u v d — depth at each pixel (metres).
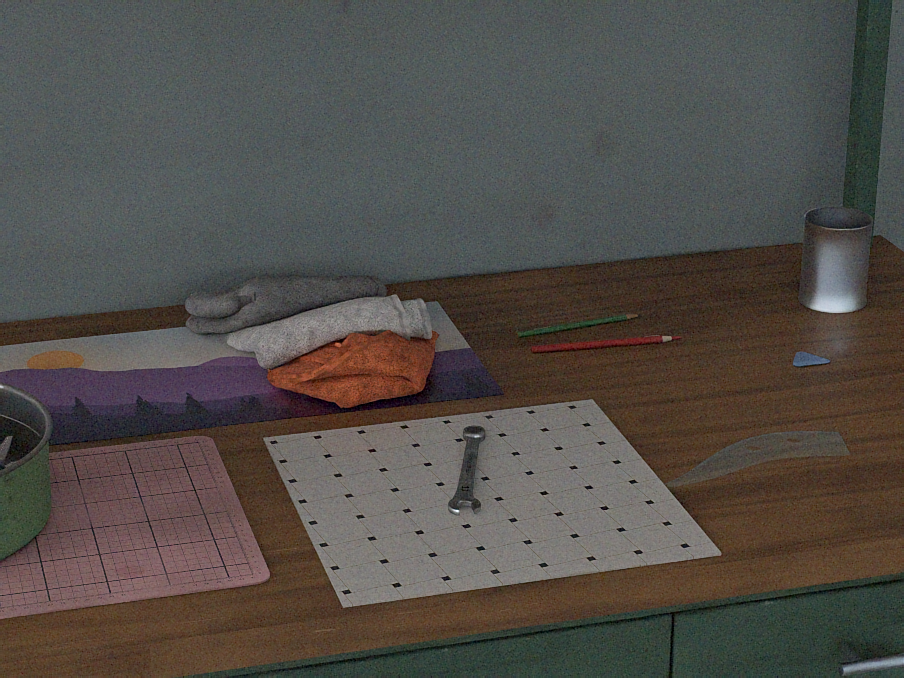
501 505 1.948
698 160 2.541
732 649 1.930
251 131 2.375
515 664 1.871
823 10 2.513
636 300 2.422
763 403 2.164
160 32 2.306
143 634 1.742
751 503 1.960
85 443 2.074
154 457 2.039
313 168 2.411
